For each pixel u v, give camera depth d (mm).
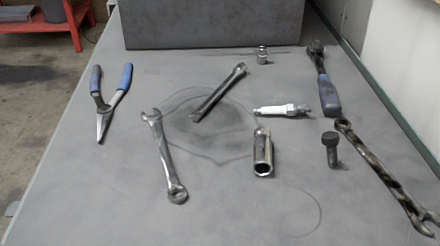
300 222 363
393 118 500
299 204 381
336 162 419
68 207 378
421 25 503
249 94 549
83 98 541
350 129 470
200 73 599
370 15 653
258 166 420
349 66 618
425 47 496
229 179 409
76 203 383
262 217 368
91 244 343
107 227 359
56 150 449
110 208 377
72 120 498
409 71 537
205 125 488
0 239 1467
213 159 435
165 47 667
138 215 370
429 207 377
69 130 480
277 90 558
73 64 2636
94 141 462
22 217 368
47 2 2656
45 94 2319
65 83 2426
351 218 366
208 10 632
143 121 496
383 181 402
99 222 363
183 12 631
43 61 2673
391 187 392
